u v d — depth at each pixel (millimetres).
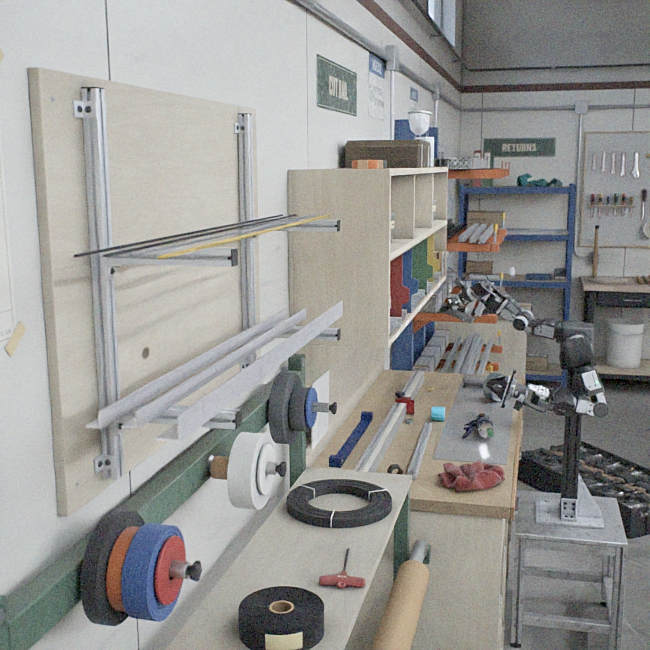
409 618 2011
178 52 1628
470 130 7257
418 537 2454
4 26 1102
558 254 7266
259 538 1975
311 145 2596
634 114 6919
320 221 1899
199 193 1707
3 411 1133
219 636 1565
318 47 2630
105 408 1229
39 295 1204
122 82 1417
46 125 1171
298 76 2429
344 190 2321
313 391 2105
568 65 6978
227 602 1686
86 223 1285
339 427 3068
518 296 7413
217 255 1248
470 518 2405
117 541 1246
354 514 2051
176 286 1616
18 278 1154
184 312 1658
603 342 7308
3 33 1101
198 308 1726
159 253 1270
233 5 1903
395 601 2069
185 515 1752
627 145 6950
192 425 1195
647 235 6969
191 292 1688
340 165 2981
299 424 2070
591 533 3184
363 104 3320
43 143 1167
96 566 1206
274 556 1884
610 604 3322
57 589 1165
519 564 3213
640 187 6984
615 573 3124
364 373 3484
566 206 7178
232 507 2030
